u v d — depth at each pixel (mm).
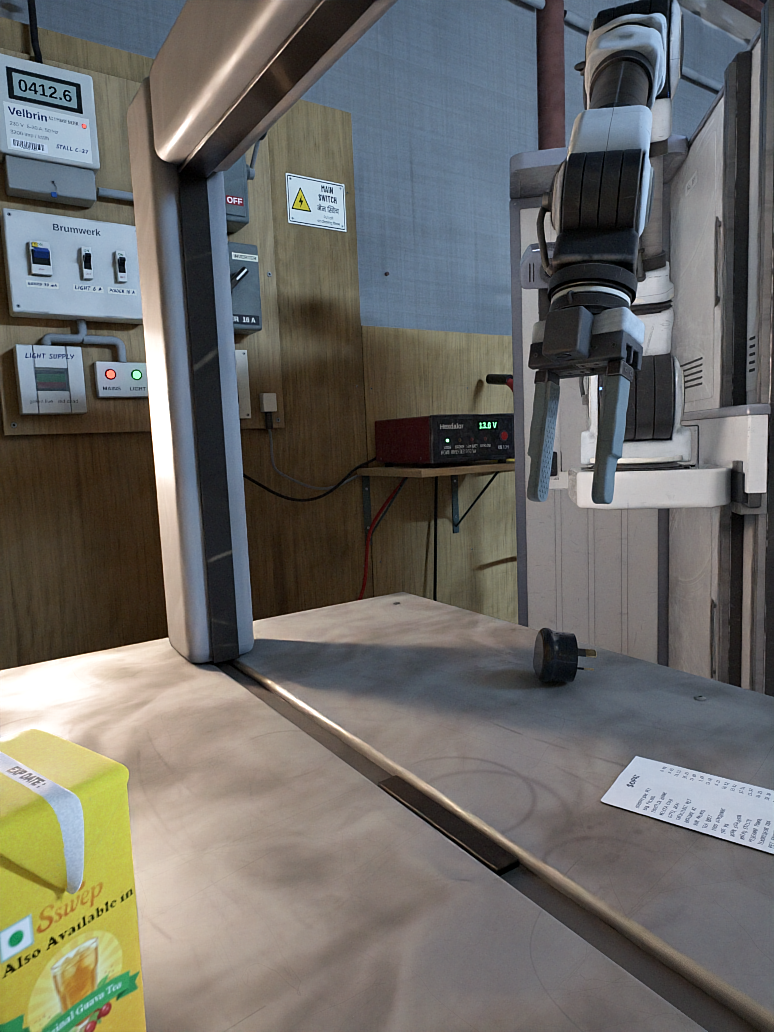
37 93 1287
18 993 165
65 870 170
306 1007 229
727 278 953
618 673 531
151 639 1570
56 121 1309
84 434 1459
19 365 1313
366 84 1838
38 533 1422
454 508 2053
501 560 2185
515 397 1470
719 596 1018
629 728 432
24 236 1296
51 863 167
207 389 571
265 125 480
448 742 423
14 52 1315
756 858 297
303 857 312
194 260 557
